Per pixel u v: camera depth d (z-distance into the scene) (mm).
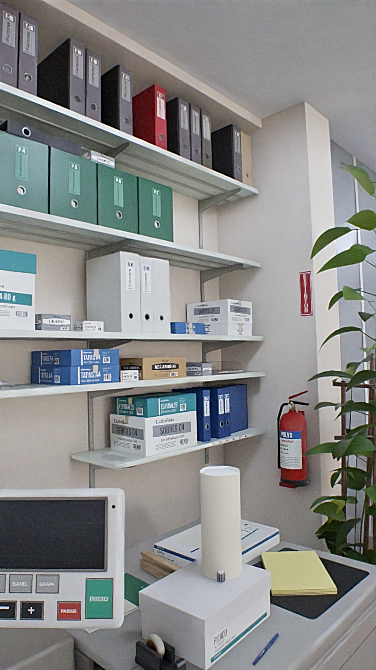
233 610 1191
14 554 911
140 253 2335
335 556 1721
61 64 1884
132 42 2038
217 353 2959
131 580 1568
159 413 2121
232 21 1937
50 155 1762
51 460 2058
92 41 1958
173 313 2684
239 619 1216
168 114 2370
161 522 2526
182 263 2591
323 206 2679
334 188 3065
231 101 2576
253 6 1849
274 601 1413
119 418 2180
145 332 2080
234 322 2563
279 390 2677
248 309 2669
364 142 3126
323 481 2503
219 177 2503
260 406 2765
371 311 3420
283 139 2687
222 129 2672
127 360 2132
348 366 2422
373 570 1591
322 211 2665
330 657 1229
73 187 1833
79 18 1827
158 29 1978
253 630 1263
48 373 1887
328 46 2109
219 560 1309
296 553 1717
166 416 2149
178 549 1701
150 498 2477
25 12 1762
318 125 2701
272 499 2691
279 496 2660
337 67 2274
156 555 1648
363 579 1530
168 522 2565
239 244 2897
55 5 1744
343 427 2237
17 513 932
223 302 2549
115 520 928
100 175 1935
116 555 911
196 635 1114
